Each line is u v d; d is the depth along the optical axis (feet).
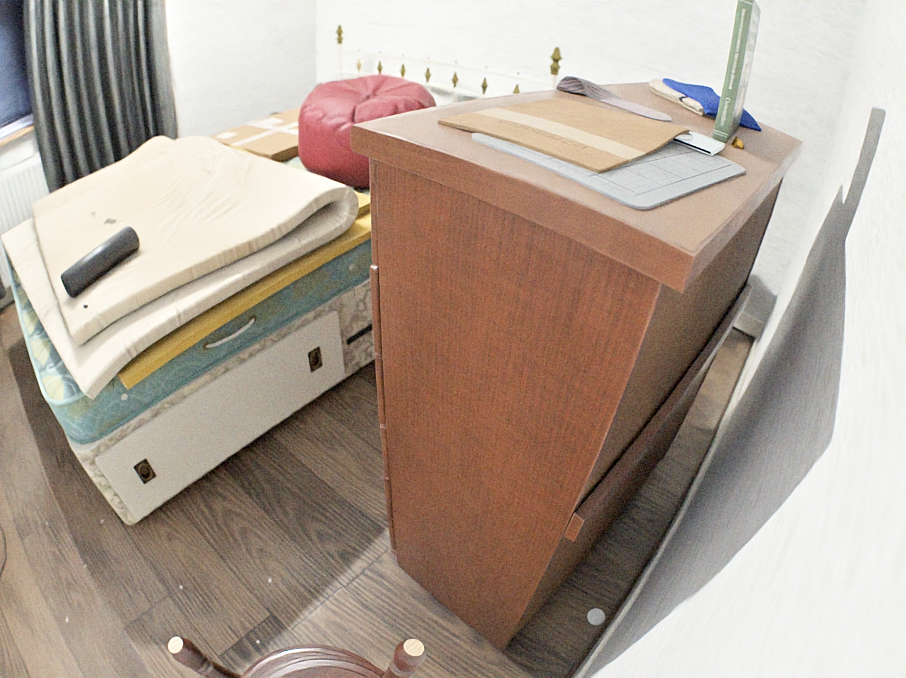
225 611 3.567
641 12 5.417
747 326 6.782
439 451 2.589
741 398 4.843
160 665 3.056
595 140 1.742
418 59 7.086
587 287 1.489
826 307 1.960
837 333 1.517
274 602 3.705
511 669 3.403
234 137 6.891
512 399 1.985
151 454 3.752
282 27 8.615
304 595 3.791
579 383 1.694
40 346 3.403
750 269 3.514
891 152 1.310
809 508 0.968
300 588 3.837
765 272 6.237
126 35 5.968
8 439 4.502
